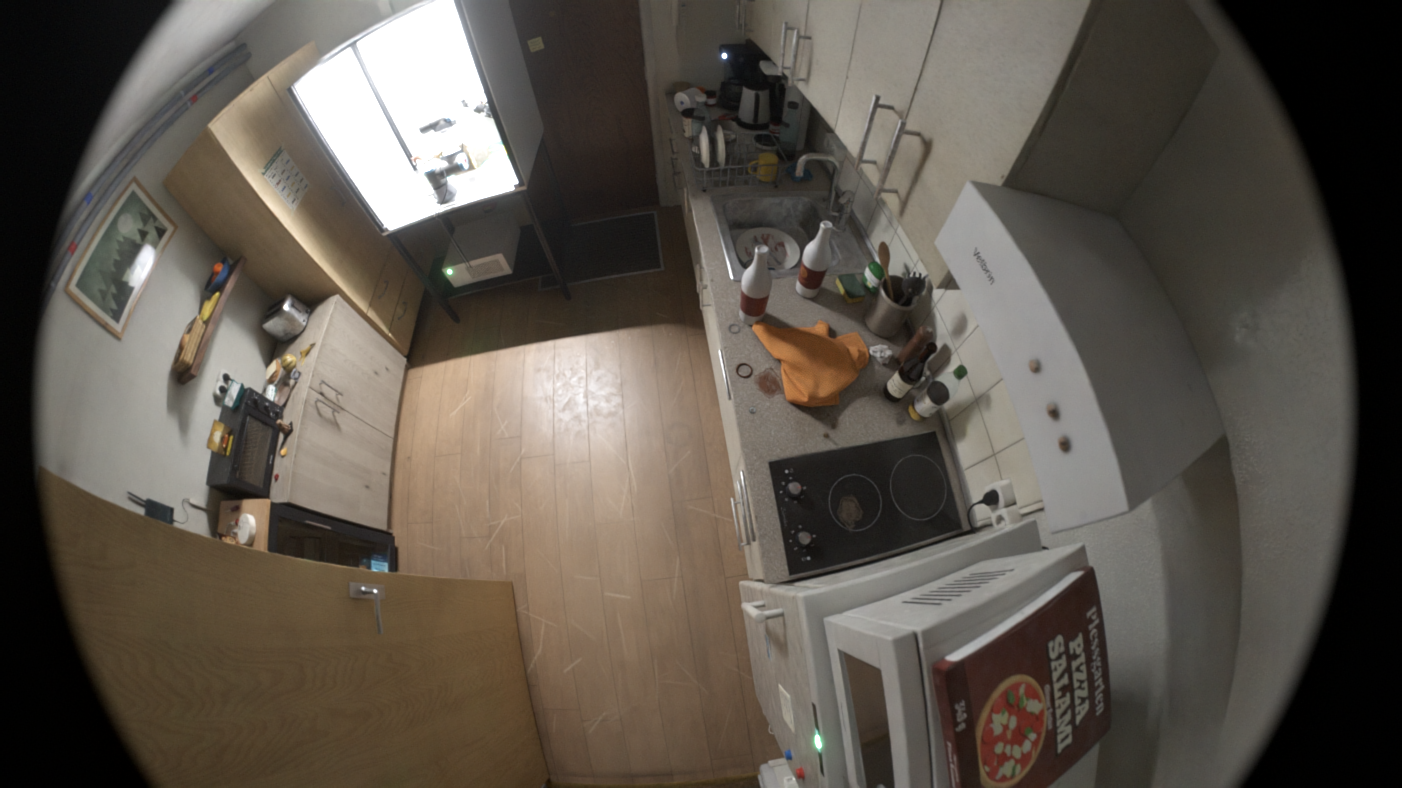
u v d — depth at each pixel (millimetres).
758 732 1439
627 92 1825
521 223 2565
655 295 2355
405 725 701
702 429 2023
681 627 1655
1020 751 227
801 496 975
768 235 1510
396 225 1526
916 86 435
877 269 1145
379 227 1483
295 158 1000
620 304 2337
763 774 1271
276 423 1117
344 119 1048
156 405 585
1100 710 221
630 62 1645
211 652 244
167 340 641
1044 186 343
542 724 1449
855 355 1103
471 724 999
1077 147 271
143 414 504
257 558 452
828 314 1191
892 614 434
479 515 1861
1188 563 261
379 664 721
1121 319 273
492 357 2224
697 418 2046
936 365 1051
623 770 1363
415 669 859
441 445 2013
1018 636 285
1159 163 232
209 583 303
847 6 490
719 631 1645
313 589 593
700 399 2086
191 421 802
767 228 1519
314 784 308
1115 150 253
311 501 1218
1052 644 274
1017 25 203
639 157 2277
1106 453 227
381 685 691
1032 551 584
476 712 1061
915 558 696
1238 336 173
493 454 1989
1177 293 280
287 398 1245
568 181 2346
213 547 339
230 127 537
